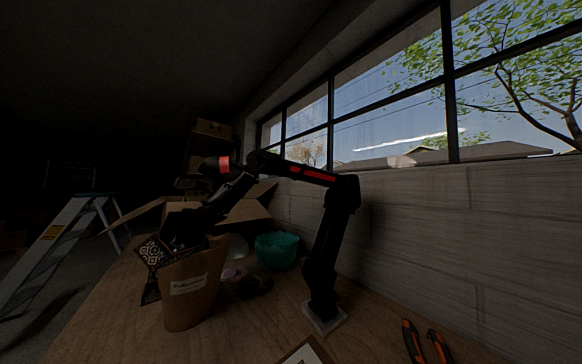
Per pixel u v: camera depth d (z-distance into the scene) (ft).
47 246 2.676
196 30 2.545
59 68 3.464
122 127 6.955
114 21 2.435
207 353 0.828
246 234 2.229
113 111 5.448
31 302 3.554
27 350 2.538
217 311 1.109
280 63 3.161
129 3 2.189
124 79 3.774
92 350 0.829
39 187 14.246
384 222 1.381
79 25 2.510
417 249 1.184
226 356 0.816
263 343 0.889
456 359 0.828
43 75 3.703
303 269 1.162
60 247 3.515
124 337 0.904
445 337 0.952
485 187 0.954
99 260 5.580
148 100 4.684
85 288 4.072
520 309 0.826
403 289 1.230
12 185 11.793
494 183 0.929
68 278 4.482
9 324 2.993
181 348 0.851
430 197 1.152
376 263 1.403
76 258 5.687
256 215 1.895
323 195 1.960
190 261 0.916
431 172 1.160
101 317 1.036
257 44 2.767
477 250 0.957
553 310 0.757
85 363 0.769
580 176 0.735
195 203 1.732
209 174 0.918
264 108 3.926
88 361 0.778
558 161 0.780
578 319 0.710
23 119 6.331
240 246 2.054
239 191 0.934
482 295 0.927
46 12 2.329
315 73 2.696
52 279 4.418
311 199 2.120
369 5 1.691
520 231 0.846
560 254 0.755
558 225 0.766
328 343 0.898
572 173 0.750
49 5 2.237
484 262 0.932
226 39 2.688
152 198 19.674
